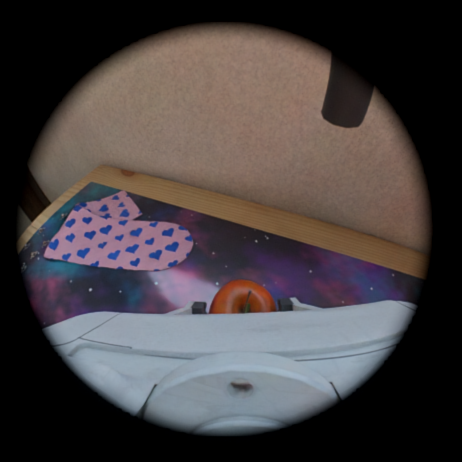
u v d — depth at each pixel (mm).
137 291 194
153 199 289
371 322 74
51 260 211
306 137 203
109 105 253
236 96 195
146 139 282
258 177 266
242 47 156
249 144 234
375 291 201
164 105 230
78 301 182
